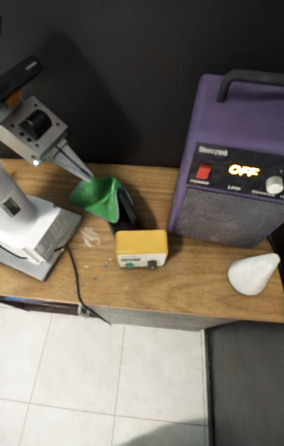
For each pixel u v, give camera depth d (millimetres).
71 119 555
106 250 520
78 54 424
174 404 1045
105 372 1118
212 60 411
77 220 546
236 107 304
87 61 434
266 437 569
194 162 317
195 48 397
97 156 659
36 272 478
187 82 451
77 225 543
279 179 300
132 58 422
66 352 1167
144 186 619
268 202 351
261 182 319
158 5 350
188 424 1006
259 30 364
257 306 450
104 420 1018
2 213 384
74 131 587
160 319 776
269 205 356
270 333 603
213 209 401
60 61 438
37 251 441
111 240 534
